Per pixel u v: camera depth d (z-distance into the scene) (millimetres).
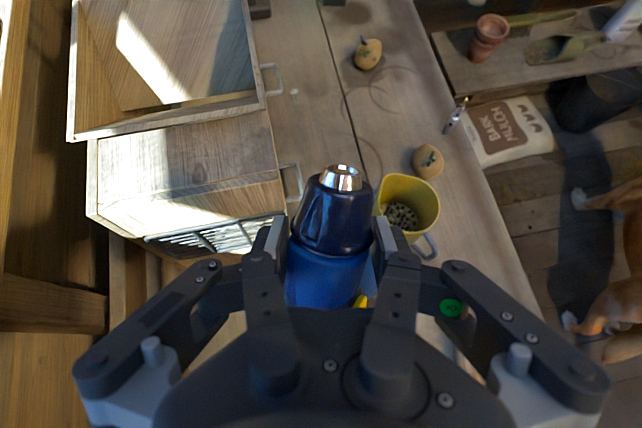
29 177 464
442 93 674
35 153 484
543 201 1504
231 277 136
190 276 129
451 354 514
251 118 338
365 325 105
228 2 352
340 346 98
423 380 87
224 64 376
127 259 502
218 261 137
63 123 563
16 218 428
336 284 159
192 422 79
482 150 1497
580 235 1451
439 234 577
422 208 548
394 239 160
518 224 1469
